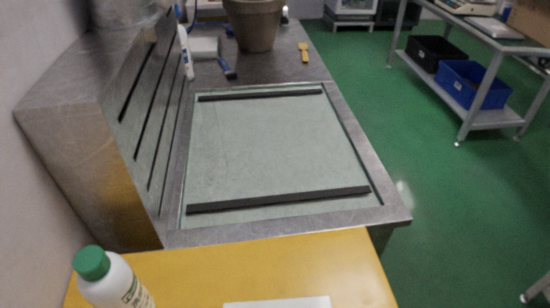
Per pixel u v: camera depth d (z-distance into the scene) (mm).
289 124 874
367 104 2429
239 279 420
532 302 1233
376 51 3240
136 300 328
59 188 420
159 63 632
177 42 848
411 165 1904
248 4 1026
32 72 371
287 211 640
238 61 1144
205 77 1044
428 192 1735
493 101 2050
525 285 1298
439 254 1434
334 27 3581
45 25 401
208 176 712
